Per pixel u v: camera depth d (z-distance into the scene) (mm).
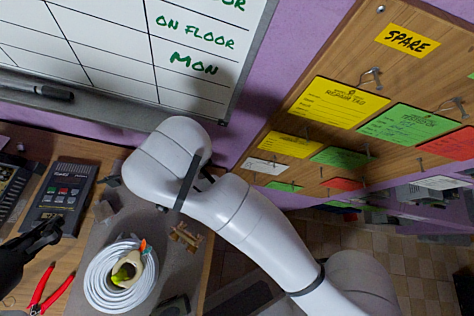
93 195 628
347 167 571
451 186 655
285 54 302
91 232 597
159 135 223
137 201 654
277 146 512
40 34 309
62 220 409
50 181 588
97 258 533
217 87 364
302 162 597
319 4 237
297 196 1034
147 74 358
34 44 329
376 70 282
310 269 232
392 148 463
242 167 679
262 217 232
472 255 1963
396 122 369
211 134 557
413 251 1809
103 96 427
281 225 239
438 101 319
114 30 286
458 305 1749
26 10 276
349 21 231
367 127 392
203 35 276
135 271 594
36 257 549
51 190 577
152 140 221
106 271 534
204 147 237
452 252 1914
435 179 622
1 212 507
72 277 547
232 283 1187
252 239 229
